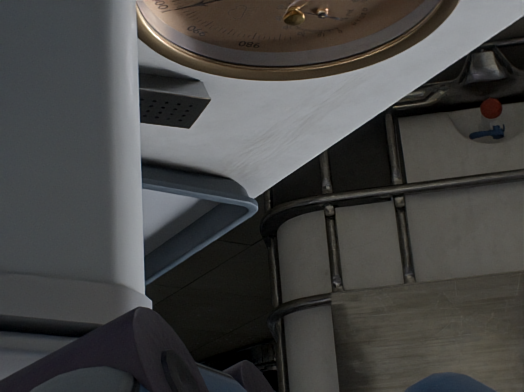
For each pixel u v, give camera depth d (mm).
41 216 199
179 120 510
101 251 204
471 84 2222
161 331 109
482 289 1998
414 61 491
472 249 2067
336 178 2163
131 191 216
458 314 1987
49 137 207
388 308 2012
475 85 2225
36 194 201
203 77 490
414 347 1976
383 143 2181
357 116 540
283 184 2217
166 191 566
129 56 229
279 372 2159
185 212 631
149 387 97
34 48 212
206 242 644
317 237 2130
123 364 99
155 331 107
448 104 2270
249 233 3188
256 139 556
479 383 162
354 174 2160
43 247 197
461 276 2050
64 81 213
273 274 2238
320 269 2104
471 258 2060
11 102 205
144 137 544
